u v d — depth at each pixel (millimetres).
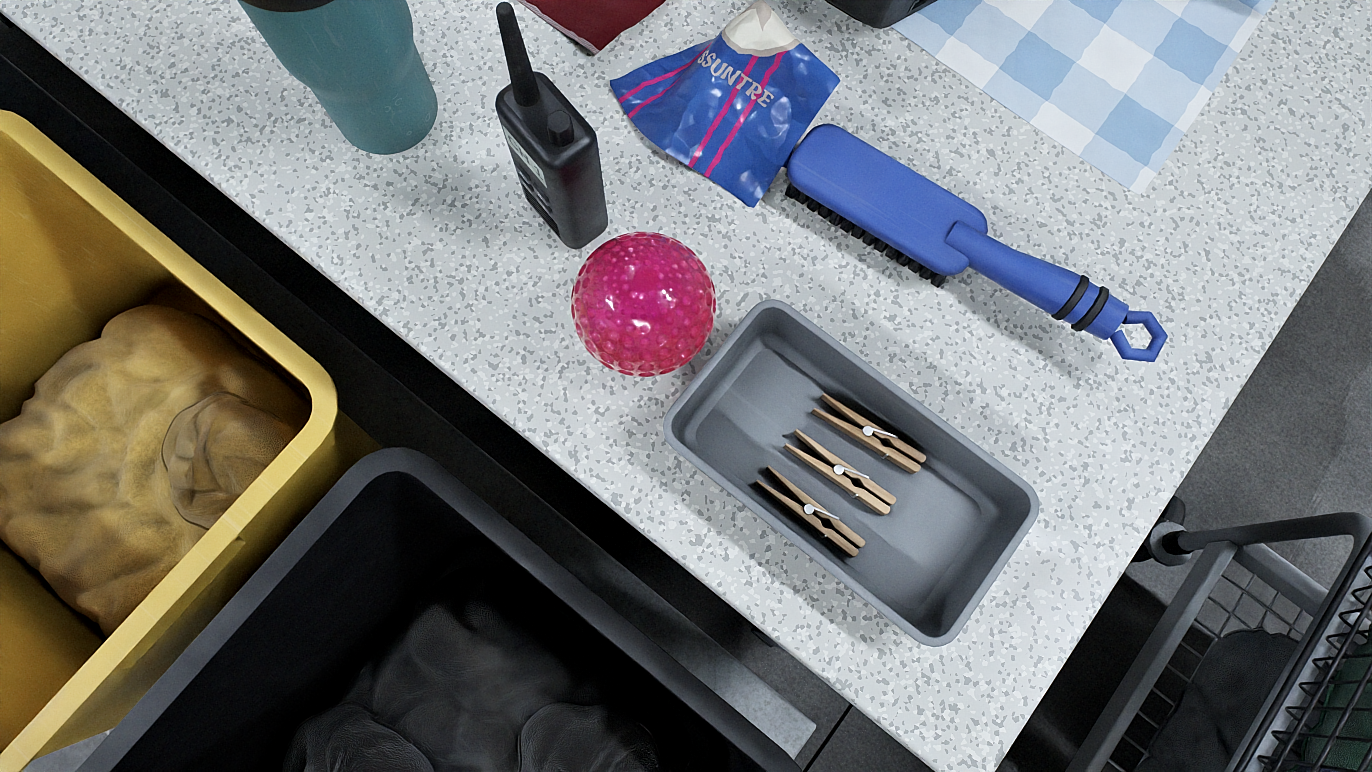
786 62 534
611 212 569
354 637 849
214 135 576
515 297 553
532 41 599
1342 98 604
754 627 1364
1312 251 574
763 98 552
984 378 547
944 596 506
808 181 542
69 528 849
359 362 993
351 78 483
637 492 525
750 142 566
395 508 735
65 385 884
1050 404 544
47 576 841
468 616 828
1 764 607
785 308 513
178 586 639
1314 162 591
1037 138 590
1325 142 595
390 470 664
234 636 637
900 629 508
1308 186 586
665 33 604
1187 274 568
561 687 809
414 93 538
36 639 820
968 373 548
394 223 564
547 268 559
